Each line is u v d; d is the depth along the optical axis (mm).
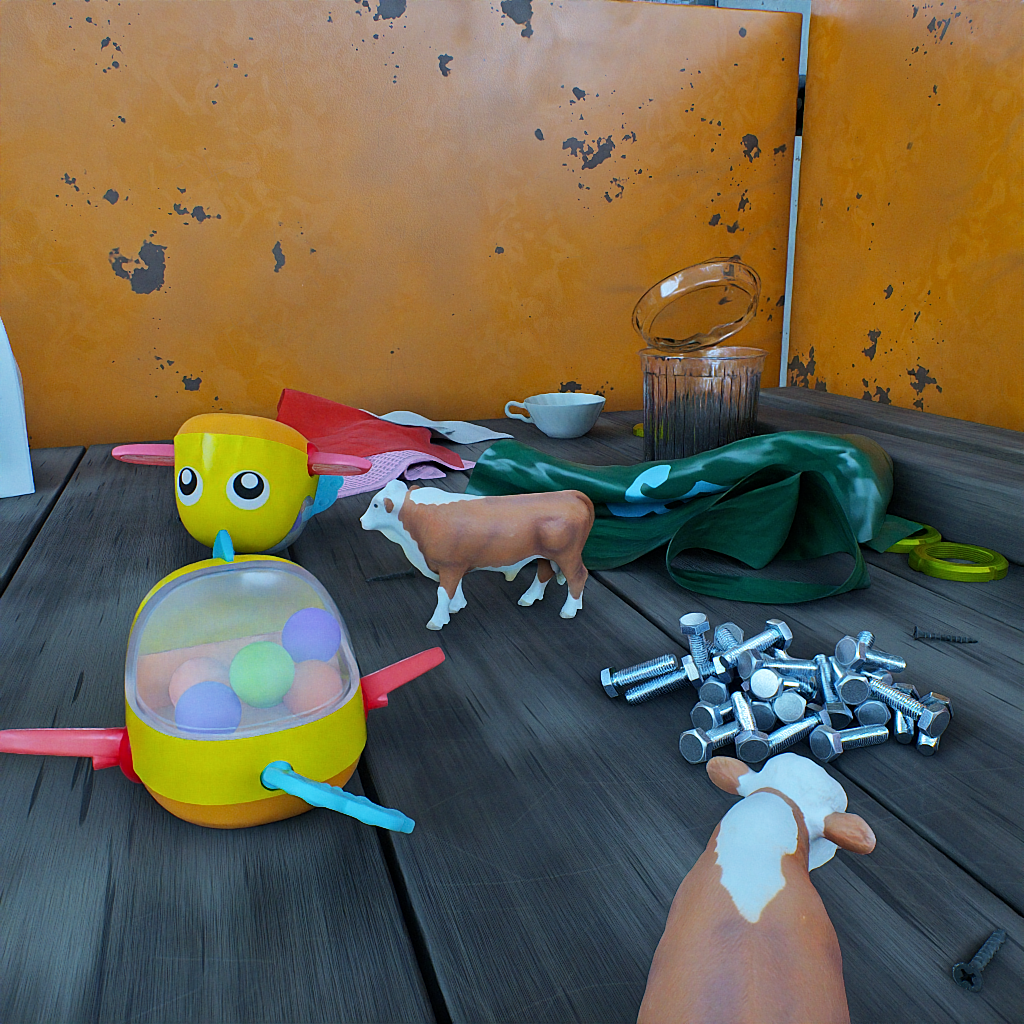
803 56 2181
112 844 338
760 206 1274
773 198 1277
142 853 332
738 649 422
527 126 1153
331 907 303
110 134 1021
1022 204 937
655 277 1253
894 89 1089
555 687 457
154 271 1067
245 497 606
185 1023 258
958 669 471
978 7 966
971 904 301
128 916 301
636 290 1250
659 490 686
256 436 607
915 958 279
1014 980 270
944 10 1009
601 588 593
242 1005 264
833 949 196
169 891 312
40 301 1040
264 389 1135
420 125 1115
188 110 1038
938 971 273
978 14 967
